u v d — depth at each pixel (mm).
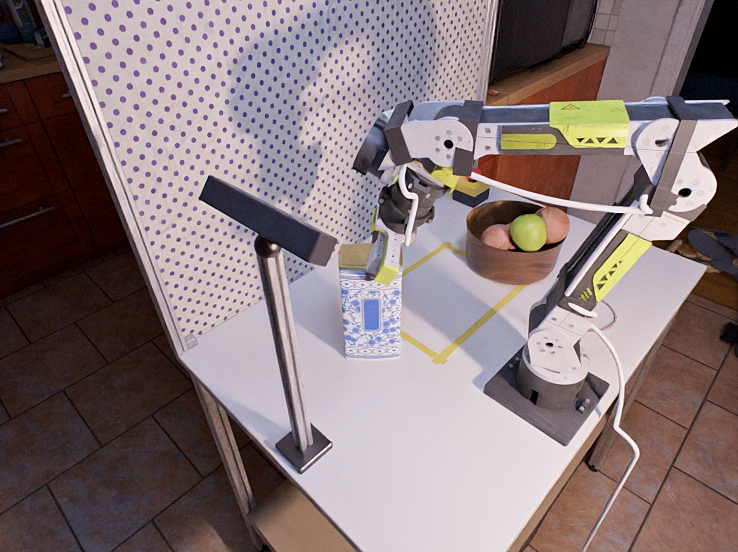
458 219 1187
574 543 1326
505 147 523
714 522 1363
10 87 1834
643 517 1377
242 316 926
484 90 1188
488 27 1104
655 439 1570
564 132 496
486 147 534
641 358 826
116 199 667
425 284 991
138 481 1492
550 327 658
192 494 1455
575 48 1867
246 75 737
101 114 598
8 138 1895
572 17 1755
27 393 1769
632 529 1352
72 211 2176
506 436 711
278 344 565
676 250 2383
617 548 1314
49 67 1884
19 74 1826
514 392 754
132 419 1670
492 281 995
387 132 549
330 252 426
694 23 1695
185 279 813
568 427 703
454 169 551
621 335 867
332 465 680
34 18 2162
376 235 749
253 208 454
